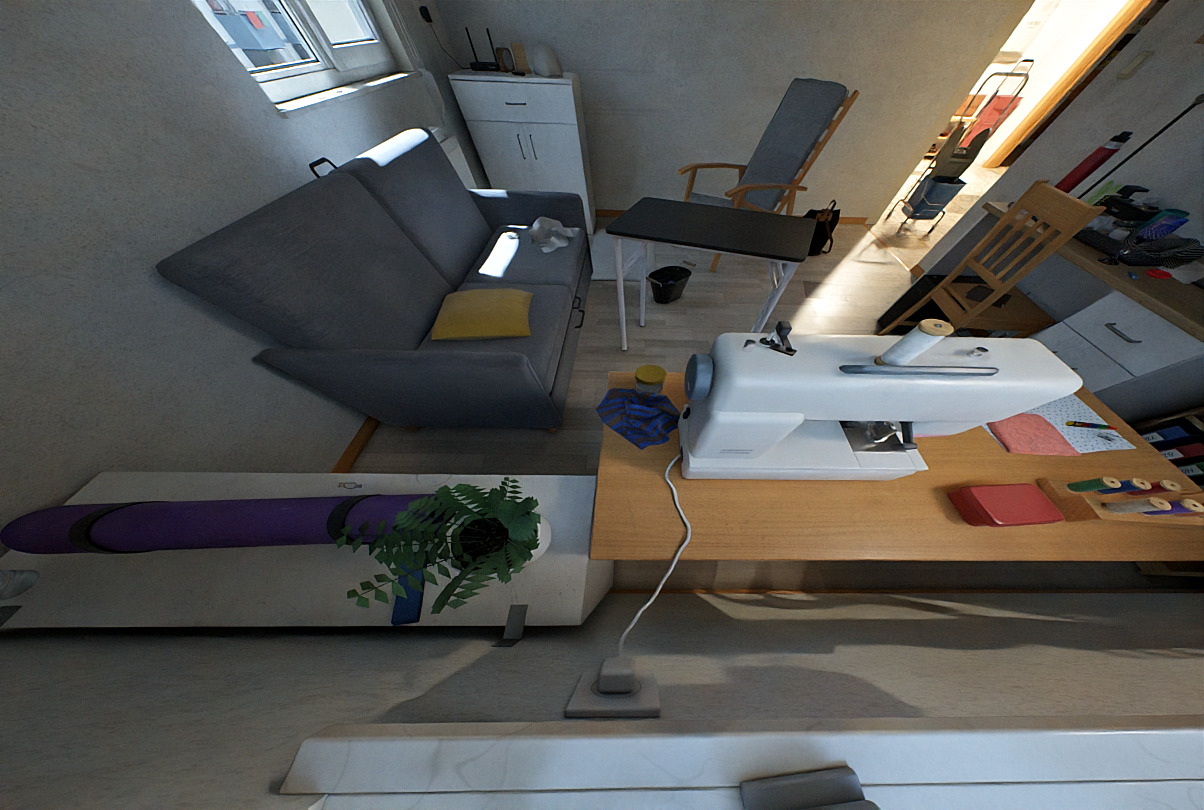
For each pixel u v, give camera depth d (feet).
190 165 2.723
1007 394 0.939
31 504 2.035
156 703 0.840
